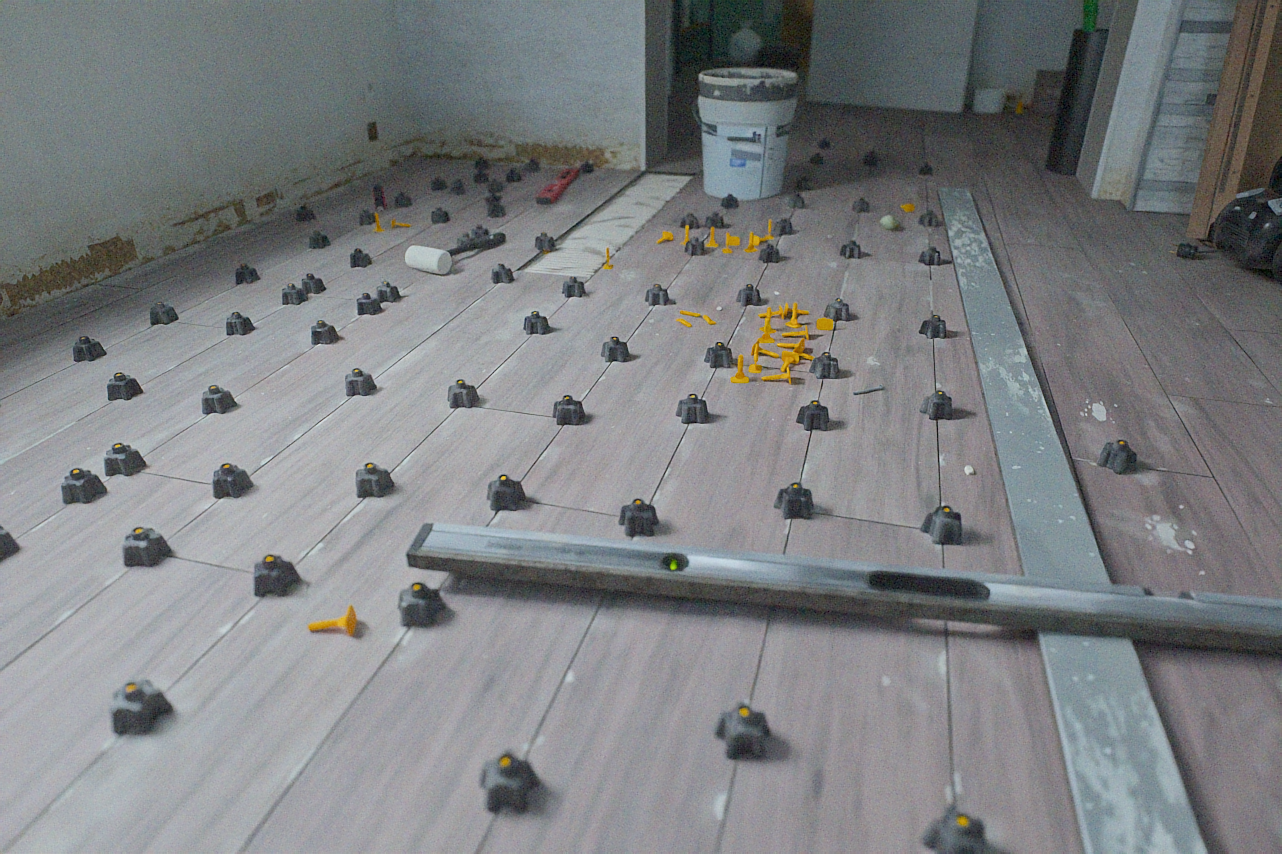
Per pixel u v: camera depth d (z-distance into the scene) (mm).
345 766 815
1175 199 2593
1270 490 1239
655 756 826
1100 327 1794
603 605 1020
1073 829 754
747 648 956
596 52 2992
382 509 1198
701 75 2652
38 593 1038
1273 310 1883
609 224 2523
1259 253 1977
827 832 753
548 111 3137
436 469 1293
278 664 933
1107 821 741
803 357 1657
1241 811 769
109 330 1783
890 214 2594
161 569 1079
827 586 976
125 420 1432
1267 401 1491
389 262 2183
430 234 2406
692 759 823
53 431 1398
